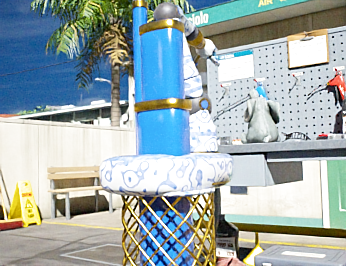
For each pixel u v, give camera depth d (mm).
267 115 1799
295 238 4193
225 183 1381
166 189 1149
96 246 4094
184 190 1172
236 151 1692
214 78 2362
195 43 1825
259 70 2207
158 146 1232
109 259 3492
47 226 5552
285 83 2121
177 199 1154
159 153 1229
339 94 1966
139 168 1166
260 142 1769
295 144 1553
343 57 1962
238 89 2273
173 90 1246
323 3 4310
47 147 6467
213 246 1286
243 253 2195
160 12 1445
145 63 1290
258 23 4904
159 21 1264
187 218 1156
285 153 1603
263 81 2191
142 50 1302
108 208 7467
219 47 5259
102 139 7458
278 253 1757
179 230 1200
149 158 1167
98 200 7280
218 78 2347
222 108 2325
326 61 1996
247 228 2325
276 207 4743
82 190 6409
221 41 5246
